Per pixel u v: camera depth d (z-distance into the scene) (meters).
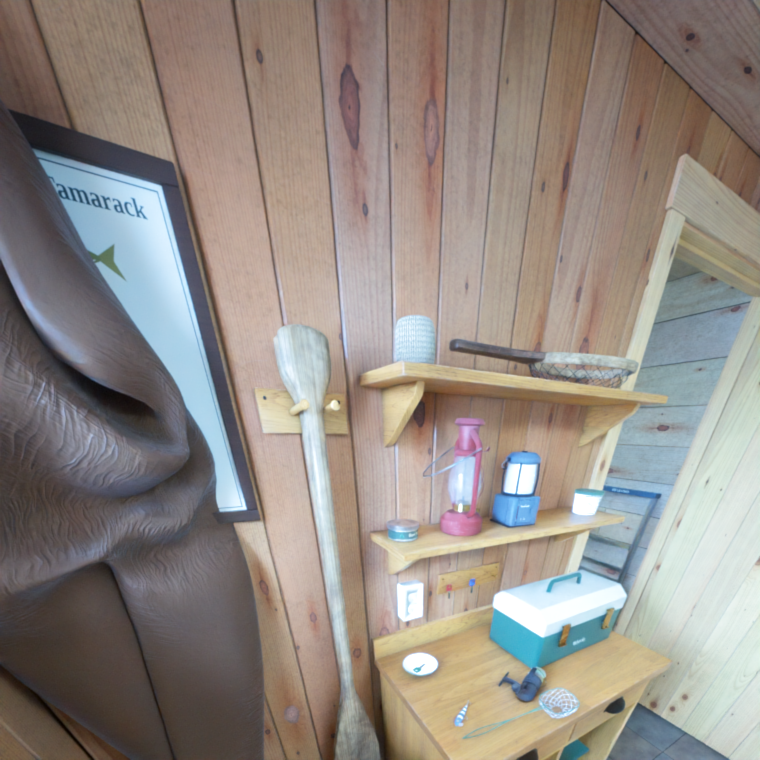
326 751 1.145
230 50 0.416
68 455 0.411
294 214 0.510
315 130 0.481
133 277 0.456
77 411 0.387
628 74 0.646
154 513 0.524
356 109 0.491
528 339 0.801
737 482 1.454
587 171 0.690
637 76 0.654
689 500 1.651
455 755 0.723
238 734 0.804
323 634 0.907
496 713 0.834
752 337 1.326
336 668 0.990
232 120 0.441
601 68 0.618
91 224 0.420
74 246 0.377
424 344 0.568
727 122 0.791
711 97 0.734
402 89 0.505
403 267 0.610
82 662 0.549
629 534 2.067
